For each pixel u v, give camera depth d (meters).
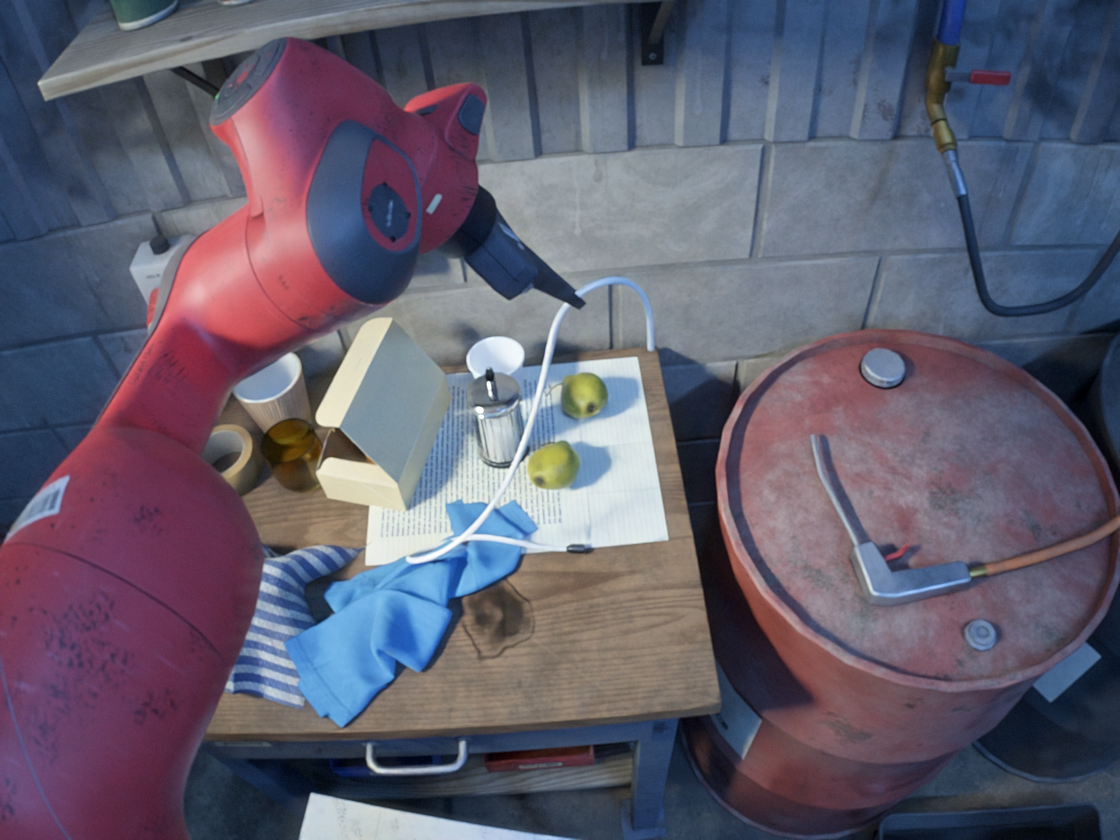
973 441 1.091
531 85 0.918
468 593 1.002
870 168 1.022
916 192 1.053
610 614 0.978
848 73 0.919
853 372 1.186
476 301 1.173
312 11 0.645
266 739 0.922
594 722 0.911
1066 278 1.185
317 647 0.958
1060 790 1.520
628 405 1.178
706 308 1.209
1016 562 0.946
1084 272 1.175
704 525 1.680
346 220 0.427
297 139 0.434
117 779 0.244
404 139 0.506
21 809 0.217
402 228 0.459
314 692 0.924
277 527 1.088
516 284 0.608
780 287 1.183
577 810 1.626
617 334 1.247
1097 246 1.136
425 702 0.922
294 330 0.472
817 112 0.963
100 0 0.765
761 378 1.167
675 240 1.107
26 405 1.269
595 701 0.910
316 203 0.425
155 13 0.678
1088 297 1.218
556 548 1.030
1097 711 1.261
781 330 1.253
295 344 0.492
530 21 0.858
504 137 0.967
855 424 1.126
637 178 1.026
